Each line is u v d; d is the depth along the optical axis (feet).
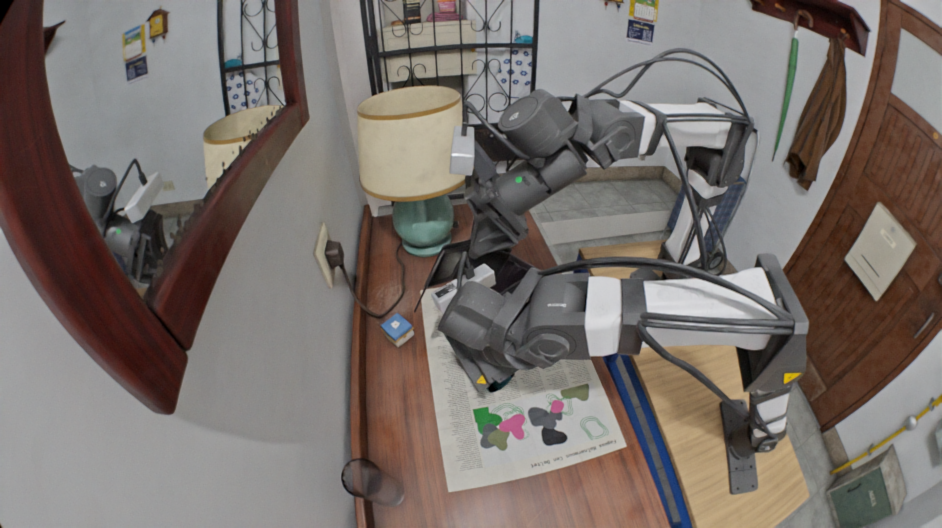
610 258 0.934
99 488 0.180
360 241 2.537
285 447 0.901
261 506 0.642
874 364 2.344
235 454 0.626
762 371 0.752
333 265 1.738
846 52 1.843
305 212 1.507
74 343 0.228
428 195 1.979
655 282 0.934
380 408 1.744
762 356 0.770
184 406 0.495
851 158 2.543
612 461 1.500
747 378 0.898
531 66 4.986
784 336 0.653
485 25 4.351
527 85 5.427
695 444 1.560
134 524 0.217
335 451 1.323
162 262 0.461
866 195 2.392
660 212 6.638
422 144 1.790
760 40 3.434
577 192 7.018
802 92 3.054
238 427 0.681
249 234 0.939
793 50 2.740
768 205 4.529
